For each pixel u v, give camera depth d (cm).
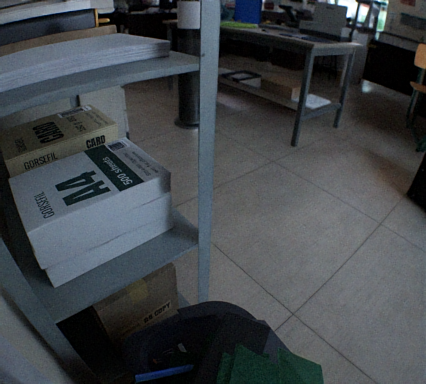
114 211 53.2
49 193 51.1
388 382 78.4
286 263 123.1
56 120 77.5
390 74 354.5
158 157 192.9
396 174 187.4
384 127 258.6
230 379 38.0
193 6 177.6
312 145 215.8
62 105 122.7
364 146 220.2
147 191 56.5
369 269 119.9
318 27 196.2
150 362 47.4
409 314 99.7
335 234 138.1
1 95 30.2
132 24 477.4
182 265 120.9
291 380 42.5
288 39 175.3
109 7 113.1
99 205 50.3
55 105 120.5
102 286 53.4
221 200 157.6
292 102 219.2
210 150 51.3
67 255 51.3
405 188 173.5
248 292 110.9
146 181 55.4
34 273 54.3
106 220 52.9
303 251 128.9
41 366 39.0
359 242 133.6
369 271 118.9
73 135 69.4
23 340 37.4
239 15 261.7
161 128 230.7
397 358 85.2
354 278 116.1
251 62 457.1
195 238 65.0
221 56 490.0
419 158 210.4
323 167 189.8
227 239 134.1
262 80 237.2
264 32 195.0
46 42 55.5
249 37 203.7
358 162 198.1
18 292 38.3
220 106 275.7
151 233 63.3
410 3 551.2
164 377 45.3
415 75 326.5
